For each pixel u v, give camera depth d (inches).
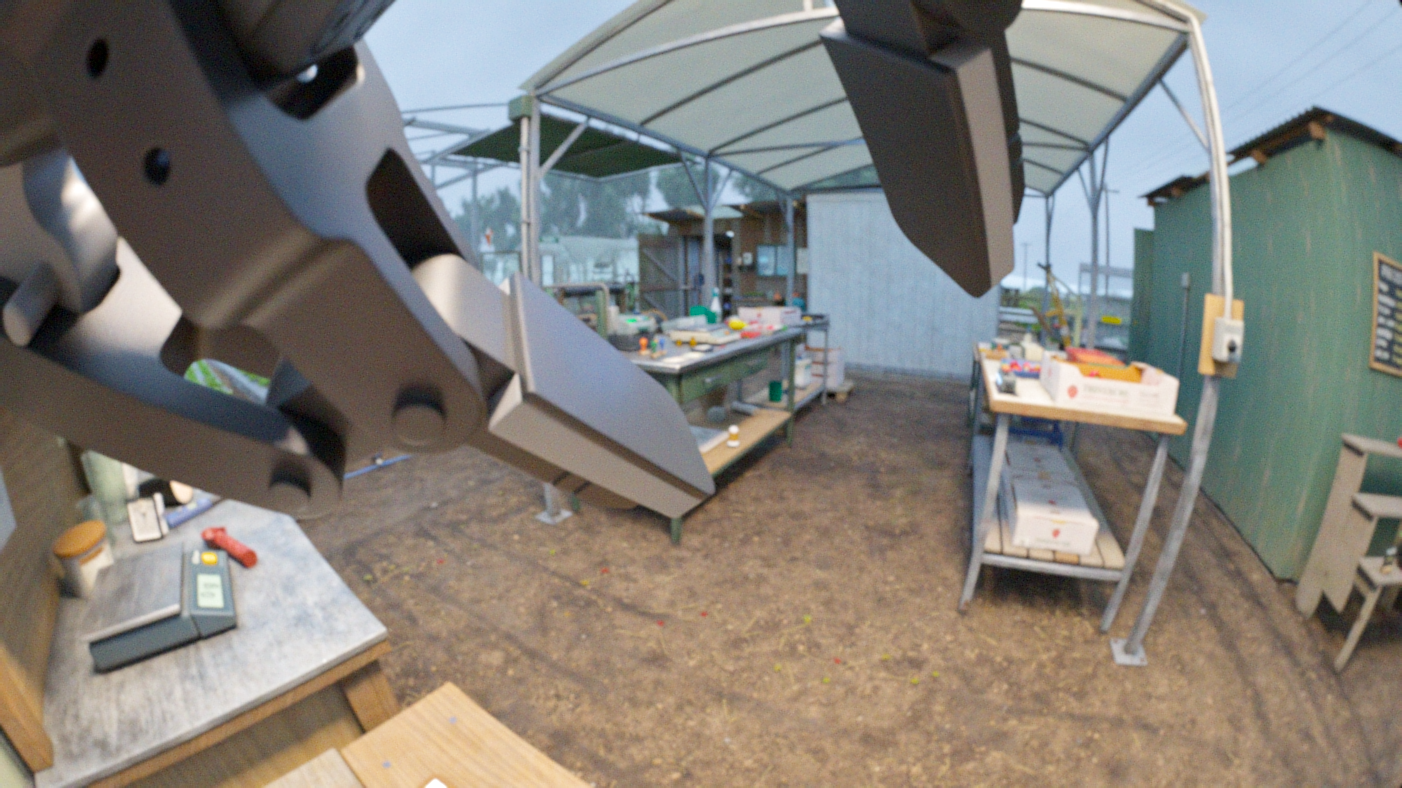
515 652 59.13
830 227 242.98
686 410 181.52
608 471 2.24
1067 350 81.23
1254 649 32.90
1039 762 34.83
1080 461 116.36
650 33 72.58
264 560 20.76
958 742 41.07
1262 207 51.51
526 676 54.94
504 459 2.17
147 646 10.23
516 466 2.23
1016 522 60.56
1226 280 31.87
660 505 2.62
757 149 128.73
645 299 337.49
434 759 13.31
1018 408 53.37
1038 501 63.88
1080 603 59.29
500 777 13.14
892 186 2.51
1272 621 35.17
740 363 101.74
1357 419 27.35
